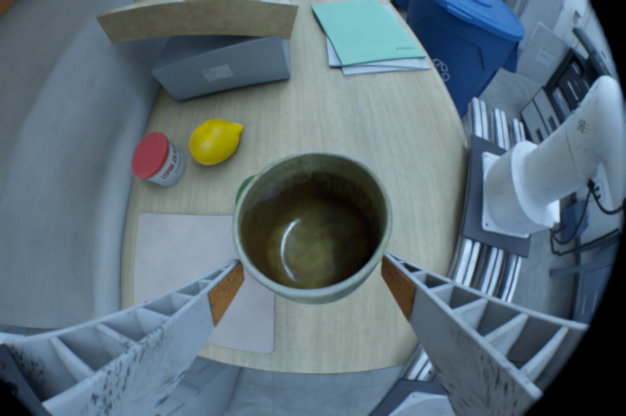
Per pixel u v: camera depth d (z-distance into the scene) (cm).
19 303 9.6
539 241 64.4
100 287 28.4
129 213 39.6
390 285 8.2
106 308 27.8
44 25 16.3
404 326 21.8
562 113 47.6
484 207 21.7
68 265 22.8
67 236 24.3
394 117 35.1
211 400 53.9
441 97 34.4
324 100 39.6
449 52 71.3
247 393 78.7
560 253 46.5
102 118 35.0
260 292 28.4
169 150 35.9
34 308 12.2
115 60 37.0
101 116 34.7
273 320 26.4
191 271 31.7
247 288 29.0
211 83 42.7
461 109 98.8
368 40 42.1
